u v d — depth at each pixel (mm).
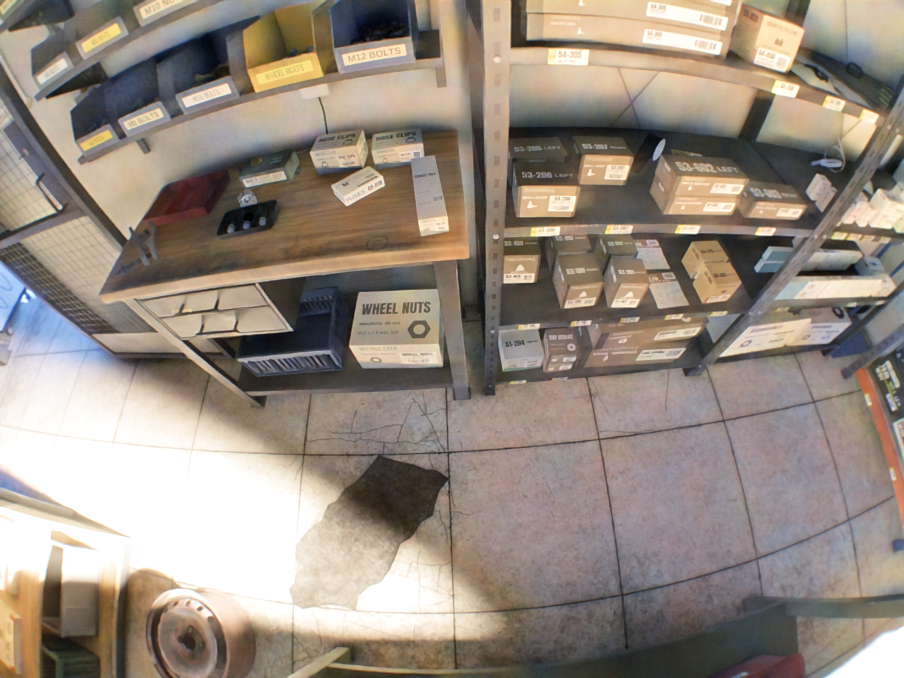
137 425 1539
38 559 726
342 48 572
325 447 1451
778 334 1270
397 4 667
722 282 993
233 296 892
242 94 633
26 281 1120
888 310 1304
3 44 439
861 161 520
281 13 651
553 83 887
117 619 984
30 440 1497
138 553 1198
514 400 1505
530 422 1451
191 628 1044
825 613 588
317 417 1523
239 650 963
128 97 614
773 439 1282
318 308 1567
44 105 676
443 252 758
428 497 1328
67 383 1707
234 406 1572
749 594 978
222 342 1581
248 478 1390
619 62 458
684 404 1421
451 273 861
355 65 604
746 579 1011
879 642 657
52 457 1440
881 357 1366
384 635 1061
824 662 722
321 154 879
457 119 986
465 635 1051
